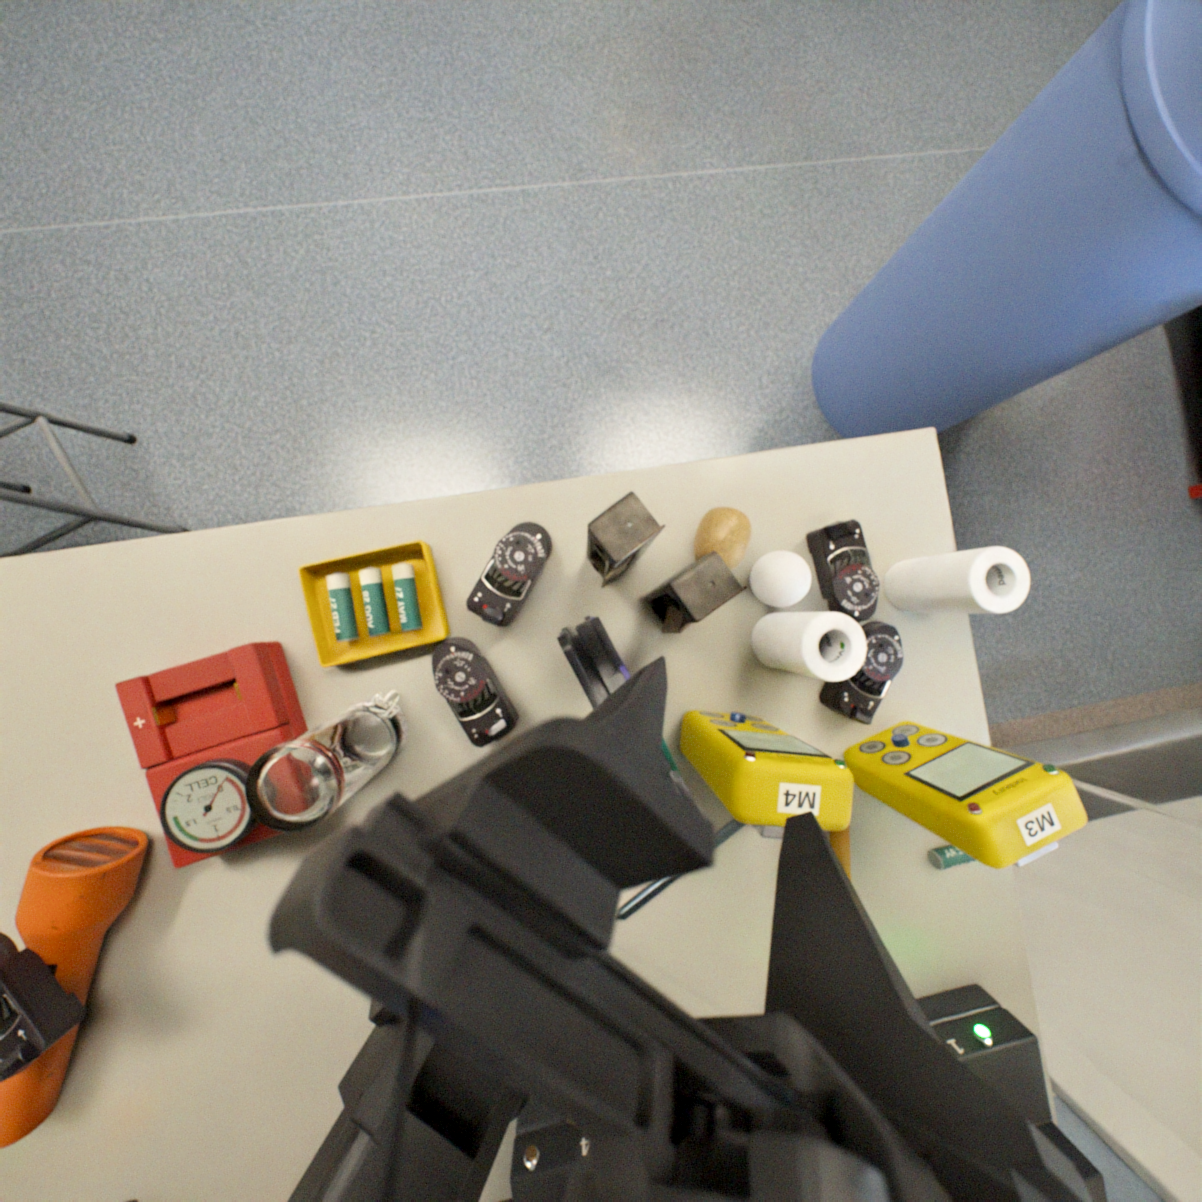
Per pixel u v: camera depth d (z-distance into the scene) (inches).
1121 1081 21.22
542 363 47.91
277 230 46.03
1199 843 35.43
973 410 40.67
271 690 11.27
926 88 52.40
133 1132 11.69
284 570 12.34
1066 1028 23.86
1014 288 29.30
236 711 11.20
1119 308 27.27
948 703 13.83
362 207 46.78
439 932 2.05
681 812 2.25
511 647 12.79
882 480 13.84
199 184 45.52
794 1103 3.05
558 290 48.25
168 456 44.63
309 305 46.10
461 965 2.17
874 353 40.71
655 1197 2.07
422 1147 6.35
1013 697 51.36
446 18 48.00
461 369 47.19
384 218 46.94
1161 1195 13.65
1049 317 29.33
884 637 12.80
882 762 11.90
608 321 48.61
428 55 47.74
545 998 2.37
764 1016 3.08
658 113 49.66
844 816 8.66
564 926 2.28
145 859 11.88
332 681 12.37
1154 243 23.73
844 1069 4.12
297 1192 6.45
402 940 2.02
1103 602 52.59
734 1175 2.30
